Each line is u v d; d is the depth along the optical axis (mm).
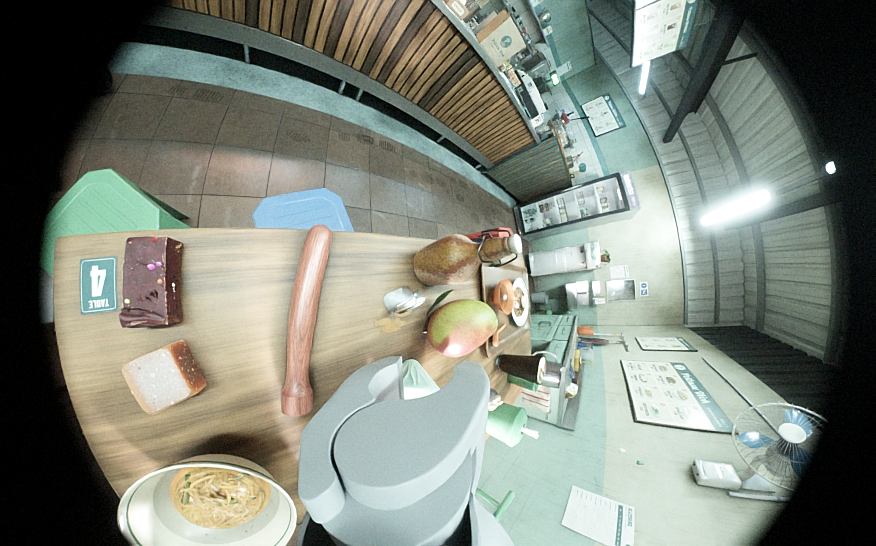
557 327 1606
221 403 101
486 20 508
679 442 395
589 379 1249
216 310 114
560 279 2898
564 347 1124
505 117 1176
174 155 253
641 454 465
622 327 2084
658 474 332
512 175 2141
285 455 134
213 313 112
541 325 1759
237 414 110
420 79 800
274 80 496
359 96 871
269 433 129
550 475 575
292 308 159
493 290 498
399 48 572
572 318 1763
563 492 469
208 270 110
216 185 414
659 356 1131
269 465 116
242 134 456
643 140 1484
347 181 891
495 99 993
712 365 652
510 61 1631
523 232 2757
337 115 815
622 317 2142
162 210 151
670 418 537
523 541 318
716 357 699
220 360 111
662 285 1670
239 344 128
